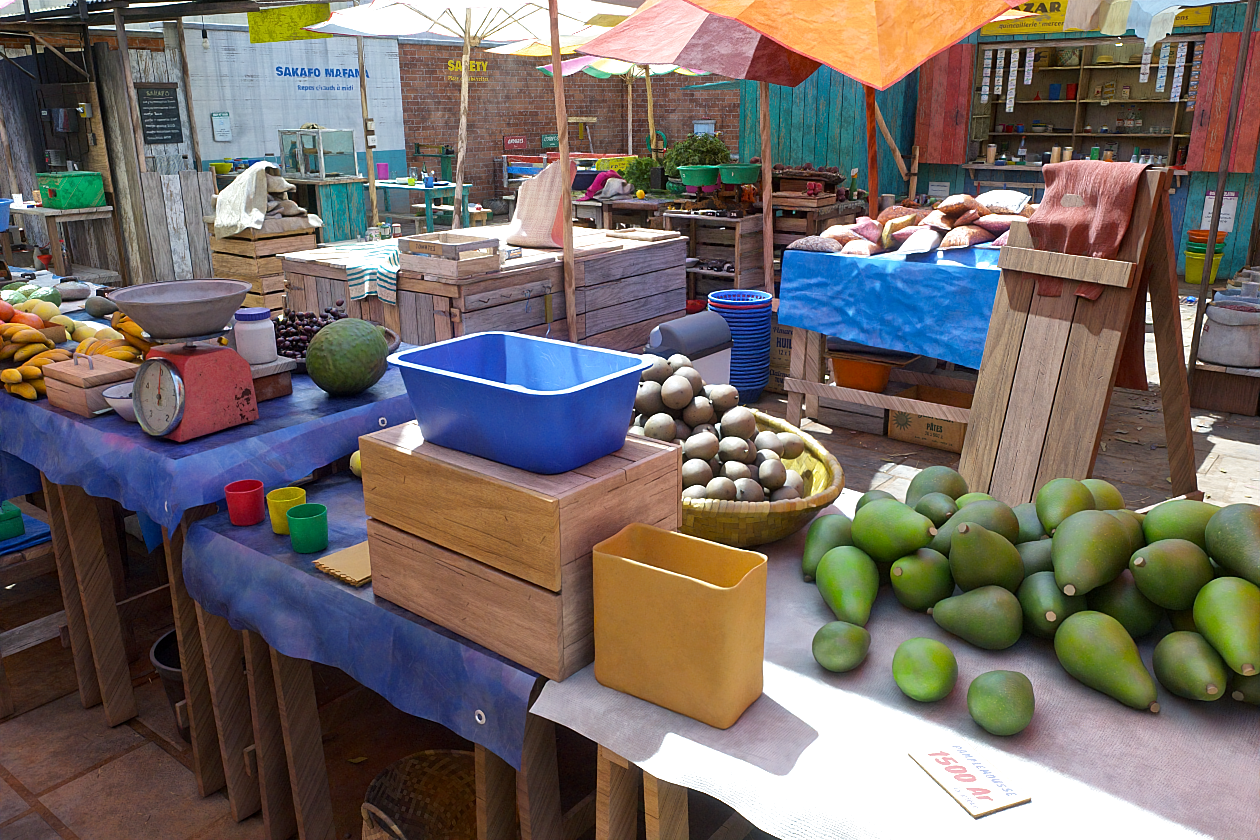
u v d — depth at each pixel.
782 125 9.675
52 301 3.980
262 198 6.854
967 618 1.428
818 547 1.651
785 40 5.055
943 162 9.710
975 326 4.117
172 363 1.971
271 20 9.520
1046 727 1.266
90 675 2.630
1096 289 2.494
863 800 1.139
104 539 2.744
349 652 1.627
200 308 1.914
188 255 7.882
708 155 7.784
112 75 7.333
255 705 2.022
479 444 1.437
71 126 7.644
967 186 9.808
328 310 2.664
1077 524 1.435
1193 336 4.944
